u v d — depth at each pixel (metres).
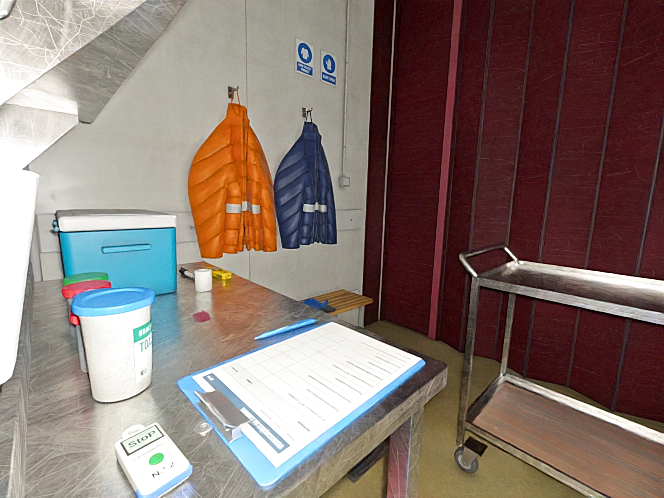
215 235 1.566
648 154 1.543
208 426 0.353
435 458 1.387
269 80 1.839
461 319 2.309
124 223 0.736
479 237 2.184
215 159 1.570
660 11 1.486
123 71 0.515
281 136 1.946
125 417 0.367
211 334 0.592
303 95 2.023
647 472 1.066
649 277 1.581
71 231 0.677
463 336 2.316
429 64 2.405
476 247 2.201
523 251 2.008
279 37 1.849
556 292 1.001
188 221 1.598
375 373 0.465
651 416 1.650
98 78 0.550
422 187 2.539
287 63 1.910
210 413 0.371
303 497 0.296
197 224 1.569
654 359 1.614
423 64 2.441
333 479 0.326
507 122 2.027
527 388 1.534
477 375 2.061
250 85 1.760
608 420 1.320
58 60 0.249
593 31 1.673
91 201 1.325
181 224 1.576
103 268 0.721
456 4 2.201
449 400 1.794
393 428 0.403
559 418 1.324
